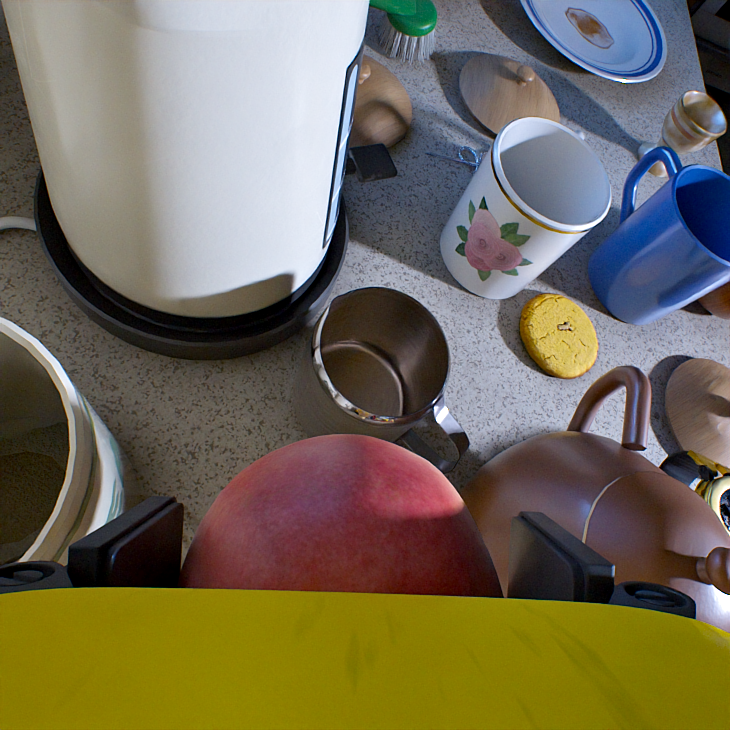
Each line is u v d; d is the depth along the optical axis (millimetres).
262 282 267
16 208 303
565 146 338
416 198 395
